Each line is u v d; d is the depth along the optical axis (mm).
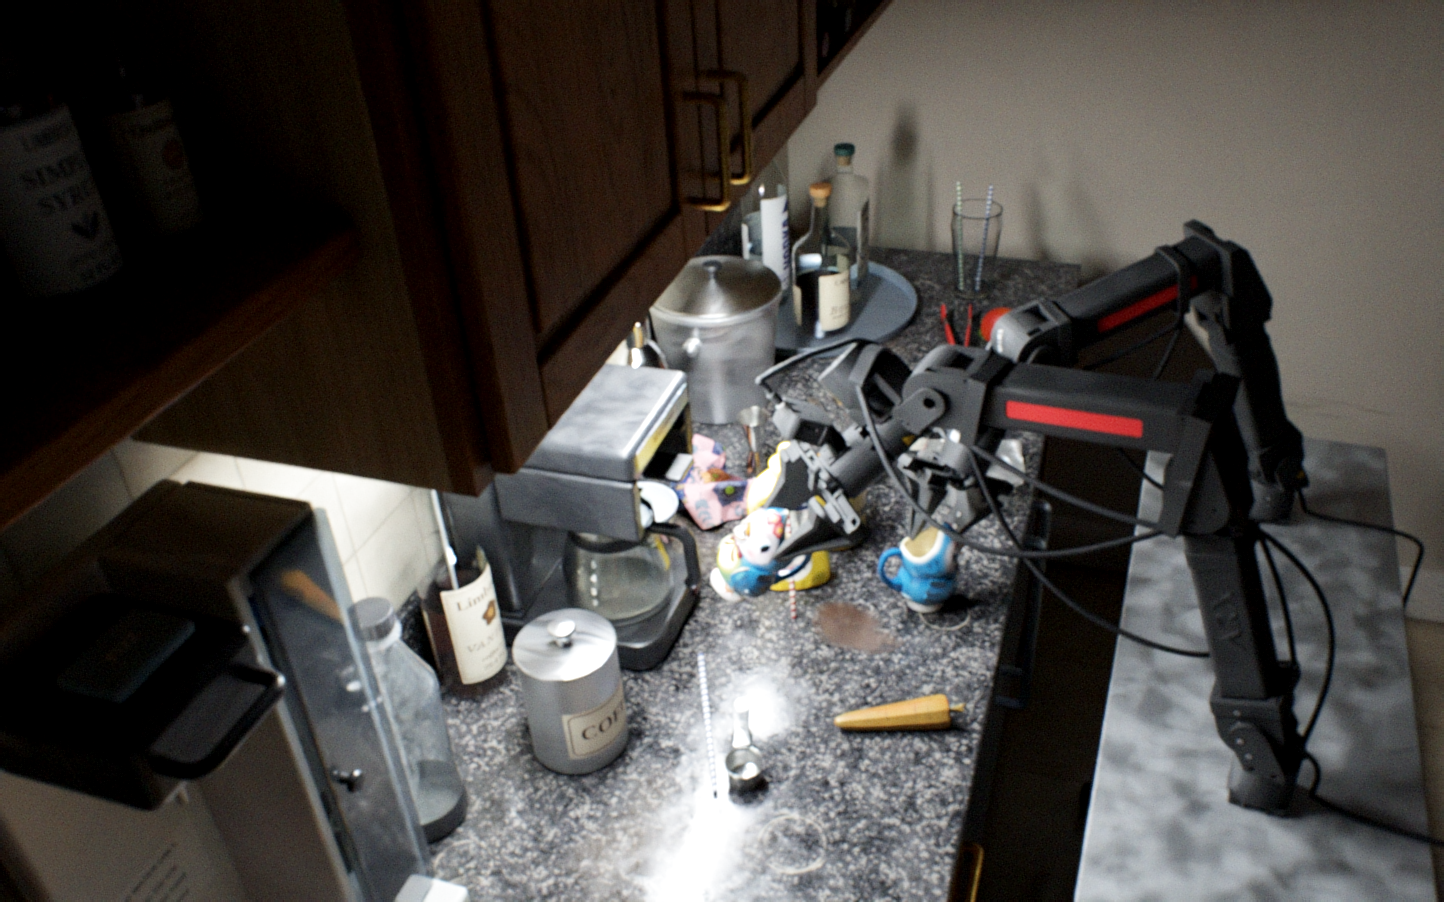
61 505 859
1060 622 2703
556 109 820
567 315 894
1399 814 1187
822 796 1188
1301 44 2119
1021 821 2259
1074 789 2315
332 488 1162
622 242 957
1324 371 2429
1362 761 1243
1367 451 1697
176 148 675
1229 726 1155
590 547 1307
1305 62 2133
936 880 1102
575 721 1183
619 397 1260
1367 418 2455
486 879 1128
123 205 677
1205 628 1120
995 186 2436
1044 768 2361
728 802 1188
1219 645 1119
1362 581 1472
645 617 1354
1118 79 2248
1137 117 2275
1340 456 1690
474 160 724
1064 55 2256
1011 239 2487
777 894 1098
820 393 1821
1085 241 2439
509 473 830
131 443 913
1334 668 1354
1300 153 2218
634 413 1232
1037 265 2145
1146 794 1223
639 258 991
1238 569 1066
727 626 1401
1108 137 2312
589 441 1193
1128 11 2179
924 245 2556
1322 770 1237
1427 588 2605
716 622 1408
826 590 1445
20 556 832
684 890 1107
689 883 1113
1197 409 1005
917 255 2206
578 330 897
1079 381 1082
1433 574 2592
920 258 2195
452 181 713
